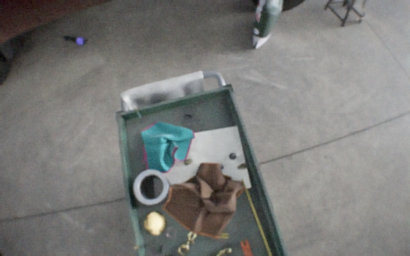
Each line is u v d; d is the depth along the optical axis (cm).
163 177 62.7
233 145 72.6
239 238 60.4
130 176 68.2
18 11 131.5
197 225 61.0
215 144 72.8
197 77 78.7
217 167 67.5
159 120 76.7
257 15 166.6
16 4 126.0
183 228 61.8
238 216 63.2
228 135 74.1
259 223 61.5
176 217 62.9
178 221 62.4
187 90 83.8
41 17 145.0
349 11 193.6
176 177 68.3
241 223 62.3
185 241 60.2
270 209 60.2
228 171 69.0
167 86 78.0
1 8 123.0
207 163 68.7
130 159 70.8
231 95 76.1
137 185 61.6
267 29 173.7
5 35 143.3
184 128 73.7
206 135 74.1
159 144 69.1
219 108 78.4
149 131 74.7
